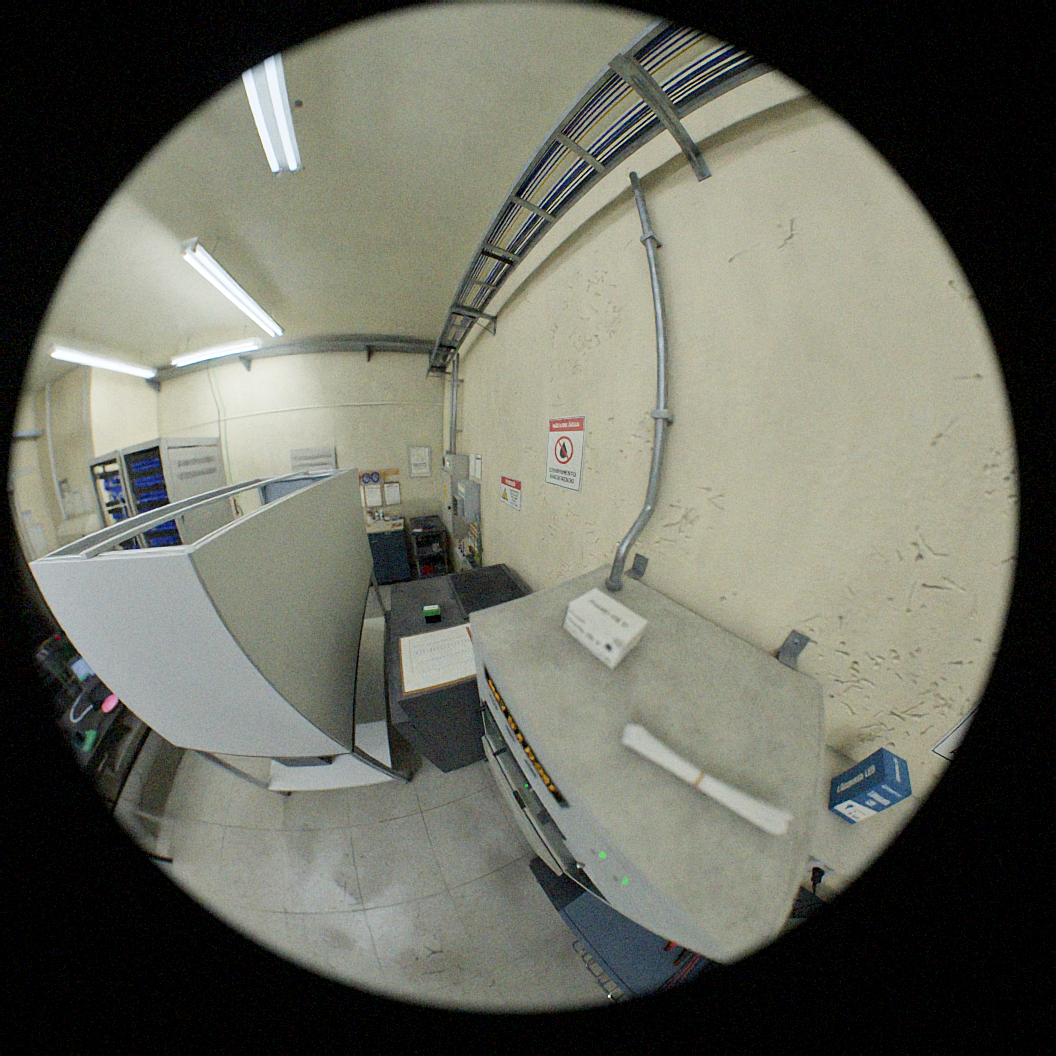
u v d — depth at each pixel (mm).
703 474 331
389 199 372
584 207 339
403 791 522
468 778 678
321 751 285
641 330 378
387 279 1004
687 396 331
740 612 256
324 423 1987
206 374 843
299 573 474
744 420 241
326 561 698
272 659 246
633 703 180
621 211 259
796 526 176
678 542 391
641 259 297
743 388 228
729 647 219
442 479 2095
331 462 2130
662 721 147
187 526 523
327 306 1081
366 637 1438
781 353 148
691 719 137
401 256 811
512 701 211
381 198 351
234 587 204
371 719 801
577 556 703
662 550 428
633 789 85
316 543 631
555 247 523
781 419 181
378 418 2335
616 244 329
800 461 164
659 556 435
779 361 156
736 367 227
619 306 406
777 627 185
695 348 285
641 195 174
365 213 407
